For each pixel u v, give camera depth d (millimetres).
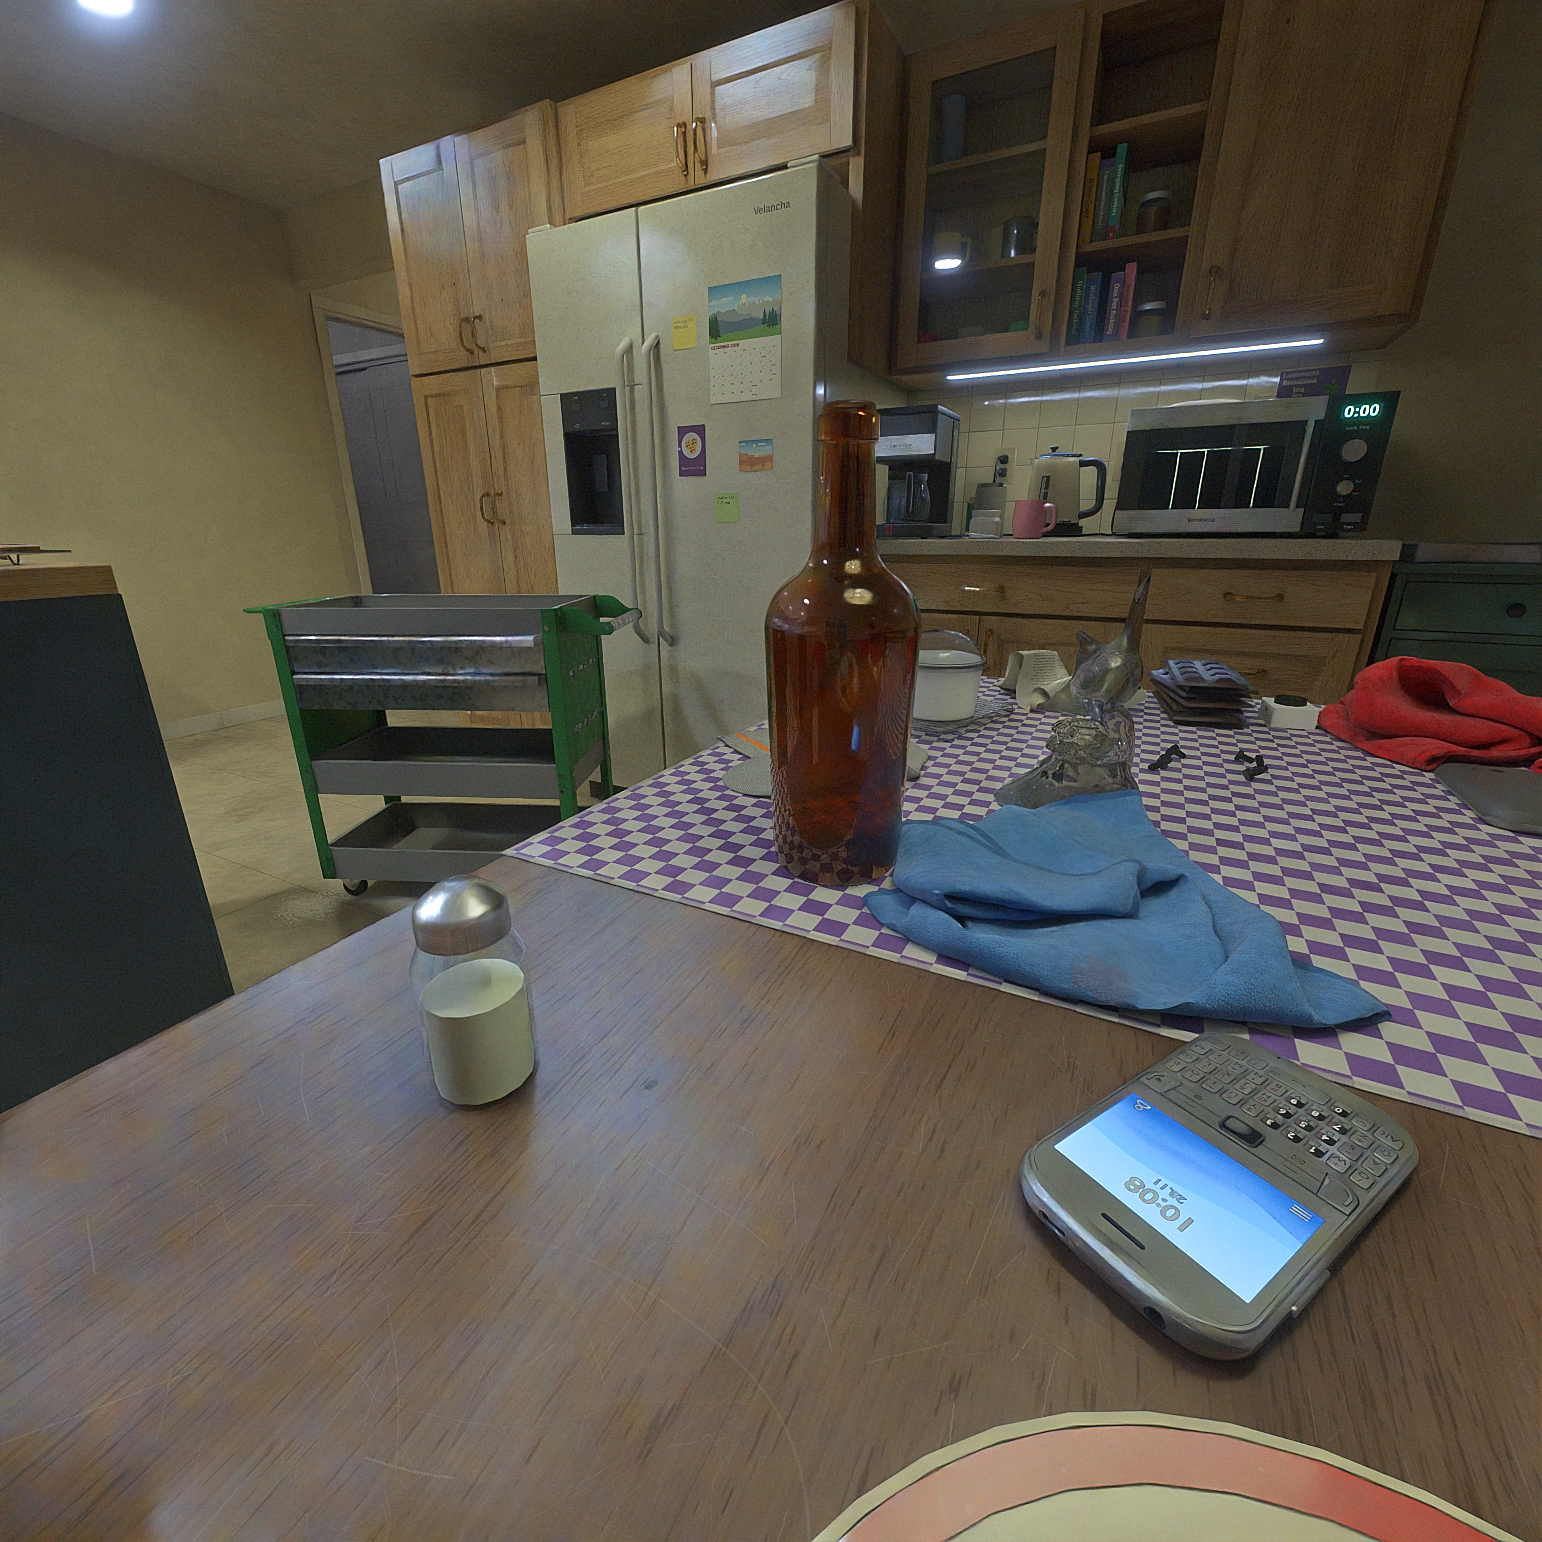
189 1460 169
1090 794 512
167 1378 185
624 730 2397
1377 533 1964
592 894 426
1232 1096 253
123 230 3036
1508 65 1632
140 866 1081
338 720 1944
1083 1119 245
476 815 2196
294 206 3478
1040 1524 143
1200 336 1780
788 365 1800
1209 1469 149
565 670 1720
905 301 2053
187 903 1144
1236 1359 182
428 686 1718
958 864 406
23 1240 221
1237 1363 186
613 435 2221
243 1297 204
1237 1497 146
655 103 1959
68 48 2331
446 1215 228
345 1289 206
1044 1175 224
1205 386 2042
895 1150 250
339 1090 279
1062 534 2065
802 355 1777
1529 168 1660
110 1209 231
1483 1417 175
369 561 5641
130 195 3040
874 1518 142
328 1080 284
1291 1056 291
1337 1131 239
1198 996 302
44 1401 180
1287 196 1628
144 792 1072
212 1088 281
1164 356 1852
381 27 2246
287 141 2903
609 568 2237
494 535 2635
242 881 2054
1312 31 1538
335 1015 322
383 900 1943
